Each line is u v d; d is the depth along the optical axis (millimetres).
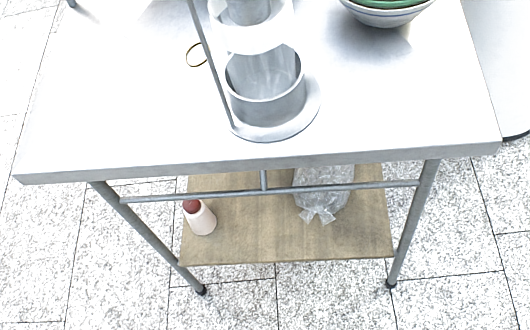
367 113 545
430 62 571
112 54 651
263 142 540
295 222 1019
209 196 742
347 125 540
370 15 548
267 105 509
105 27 682
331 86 572
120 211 777
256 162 542
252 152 538
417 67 570
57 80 639
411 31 601
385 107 546
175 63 626
